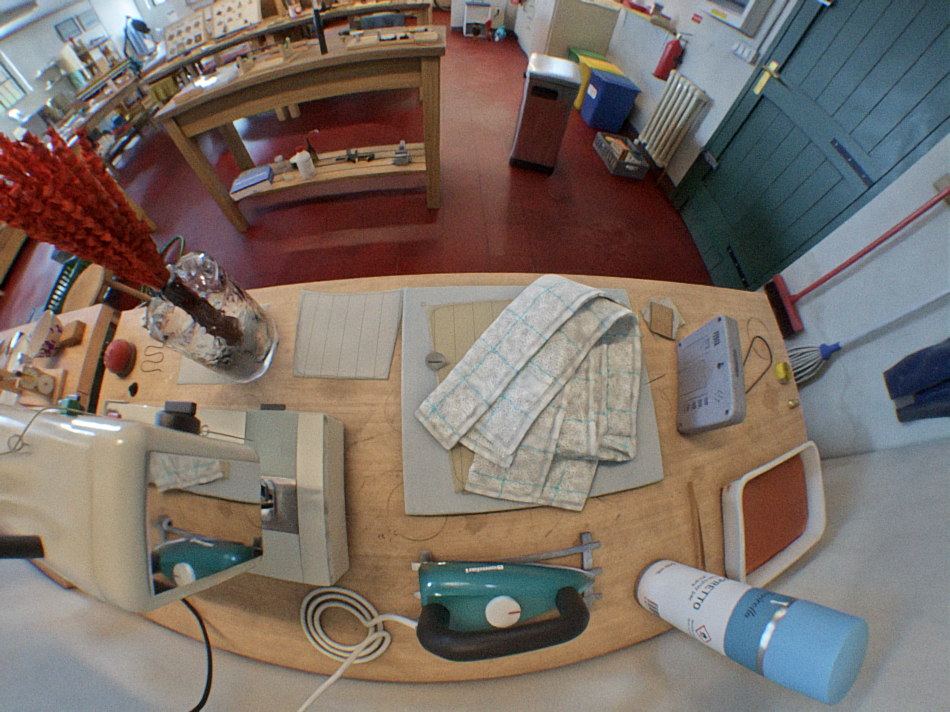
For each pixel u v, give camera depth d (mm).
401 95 1900
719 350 281
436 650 147
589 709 151
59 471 54
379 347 345
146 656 118
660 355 369
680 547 281
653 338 377
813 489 279
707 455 324
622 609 253
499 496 279
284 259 1262
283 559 203
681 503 301
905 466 272
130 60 1030
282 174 1217
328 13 1050
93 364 274
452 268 1290
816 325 766
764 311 424
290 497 225
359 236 1327
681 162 1441
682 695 131
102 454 64
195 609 202
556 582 228
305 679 188
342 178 1217
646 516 295
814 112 520
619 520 293
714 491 307
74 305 559
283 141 1635
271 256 1266
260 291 360
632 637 238
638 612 251
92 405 278
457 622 200
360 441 307
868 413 521
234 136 1030
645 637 237
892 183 328
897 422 400
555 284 311
